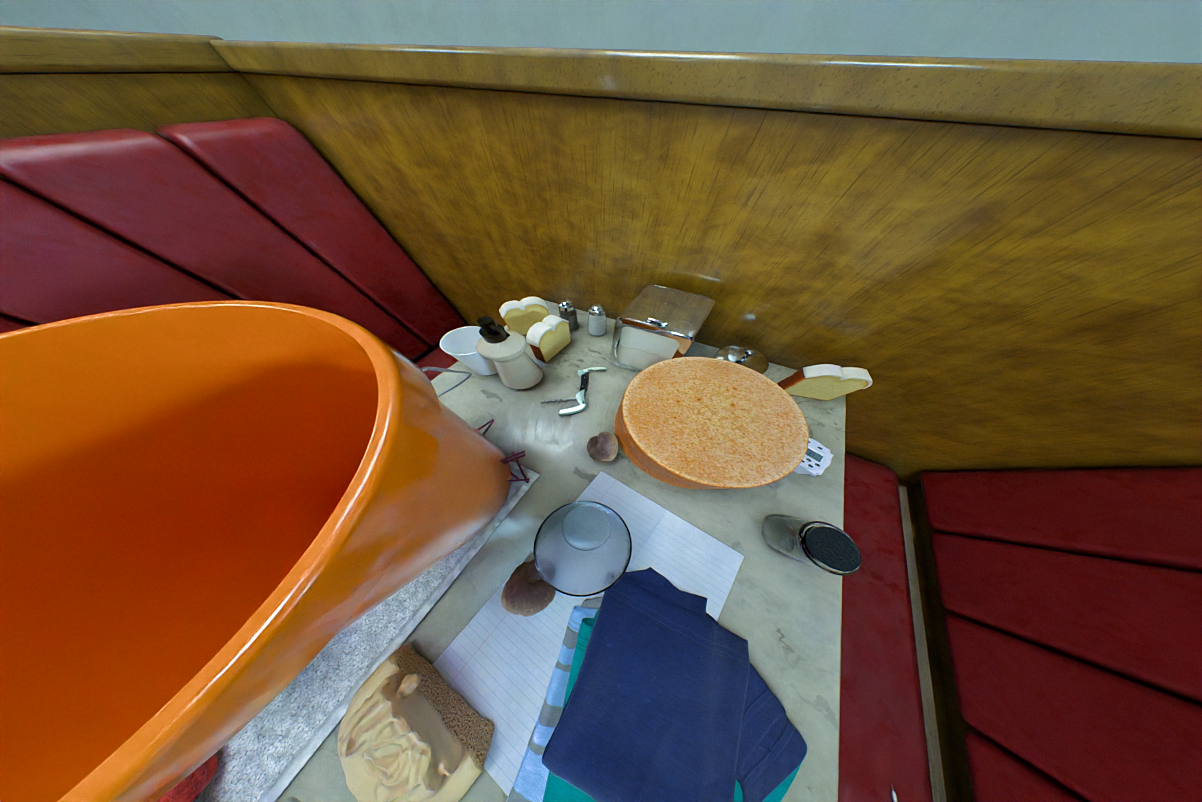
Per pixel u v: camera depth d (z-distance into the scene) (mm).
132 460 163
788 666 233
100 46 291
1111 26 144
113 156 309
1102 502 368
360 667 225
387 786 170
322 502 263
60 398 136
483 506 219
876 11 165
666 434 274
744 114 217
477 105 289
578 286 495
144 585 152
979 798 323
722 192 271
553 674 218
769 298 359
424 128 336
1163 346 243
